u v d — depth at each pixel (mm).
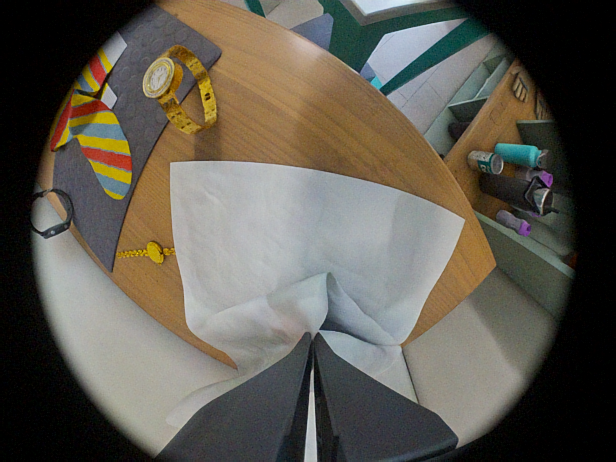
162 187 141
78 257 175
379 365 126
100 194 141
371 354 113
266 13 592
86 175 132
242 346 162
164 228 156
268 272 144
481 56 556
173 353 214
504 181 363
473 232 145
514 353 279
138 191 142
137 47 82
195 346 235
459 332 510
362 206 138
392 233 144
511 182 336
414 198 135
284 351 120
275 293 115
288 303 104
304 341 75
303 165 132
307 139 125
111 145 116
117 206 147
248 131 123
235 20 84
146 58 89
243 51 97
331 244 143
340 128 121
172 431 119
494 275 502
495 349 344
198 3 72
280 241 142
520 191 301
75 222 160
